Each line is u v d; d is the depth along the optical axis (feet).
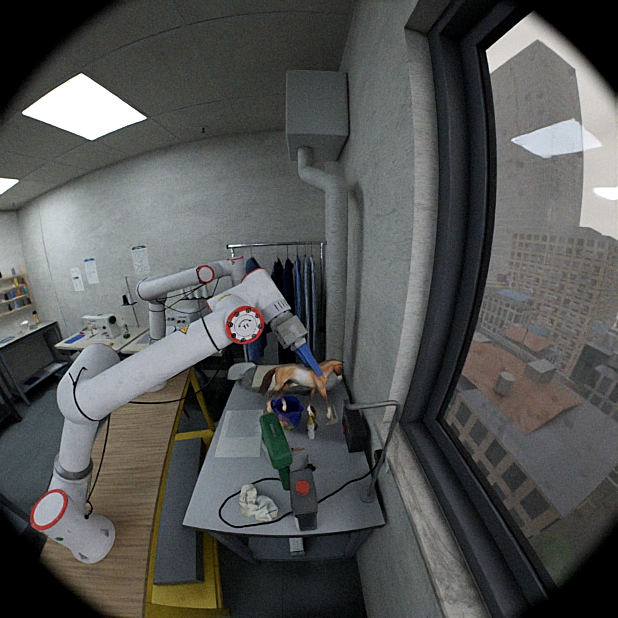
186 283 2.631
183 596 1.304
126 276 5.664
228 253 5.761
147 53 1.380
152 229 5.263
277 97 3.174
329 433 2.345
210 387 7.000
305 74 1.944
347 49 1.770
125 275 5.649
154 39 1.198
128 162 4.400
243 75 2.400
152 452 1.961
